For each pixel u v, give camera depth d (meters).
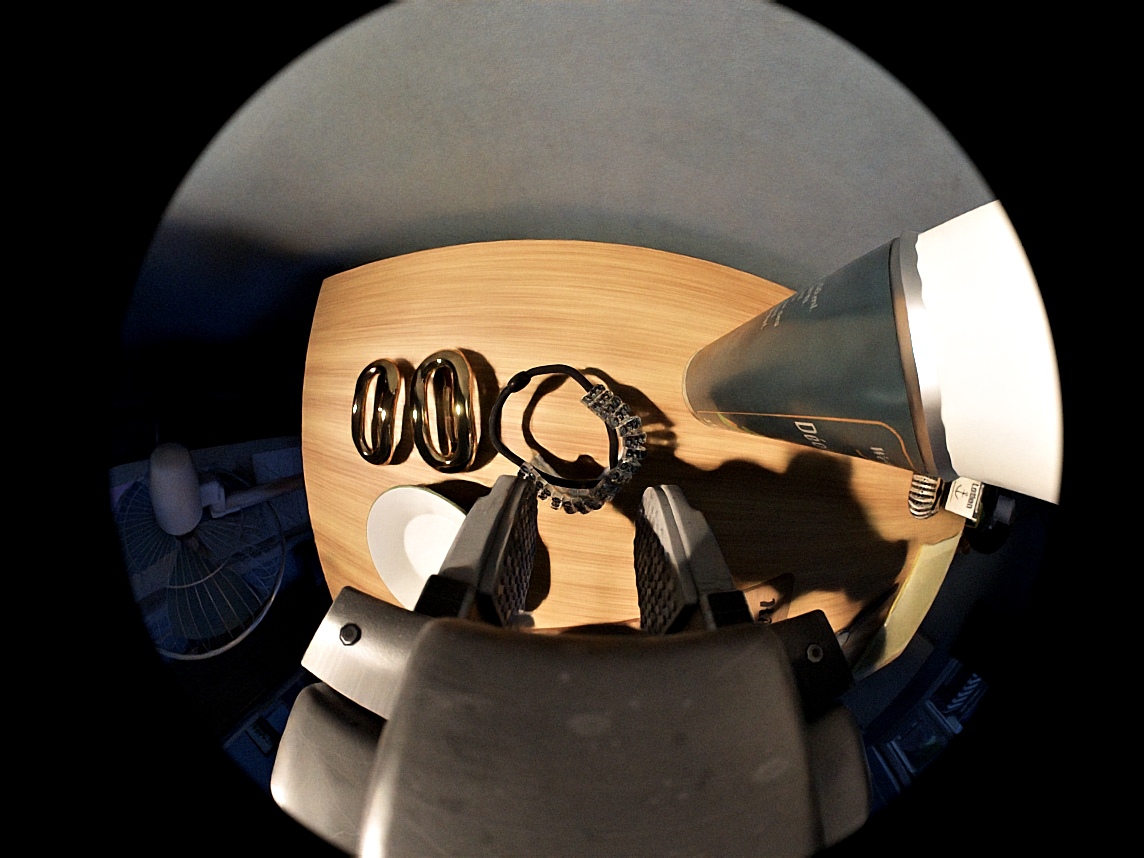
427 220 0.129
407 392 0.150
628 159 0.081
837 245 0.084
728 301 0.131
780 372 0.053
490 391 0.146
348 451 0.159
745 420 0.084
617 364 0.140
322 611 0.851
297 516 1.210
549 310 0.139
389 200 0.097
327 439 0.160
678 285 0.132
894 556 0.137
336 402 0.156
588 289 0.136
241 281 0.100
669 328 0.136
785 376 0.052
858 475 0.135
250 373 0.636
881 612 0.145
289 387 0.924
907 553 0.135
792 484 0.140
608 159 0.083
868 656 0.148
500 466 0.151
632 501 0.148
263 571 0.679
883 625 0.141
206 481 0.114
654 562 0.072
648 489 0.089
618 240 0.157
